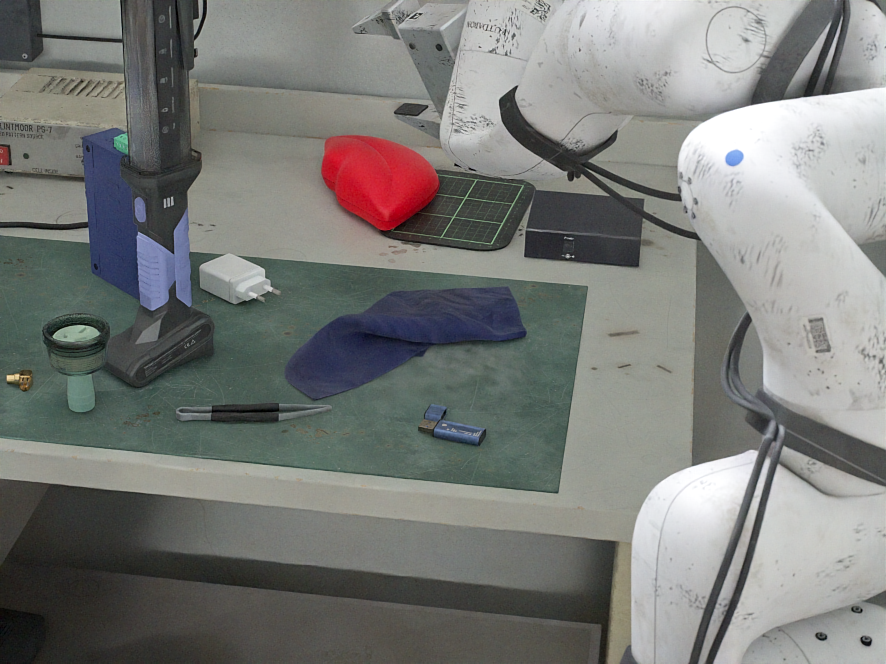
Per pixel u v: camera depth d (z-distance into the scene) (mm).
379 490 1348
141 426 1409
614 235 1688
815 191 922
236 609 2156
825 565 931
